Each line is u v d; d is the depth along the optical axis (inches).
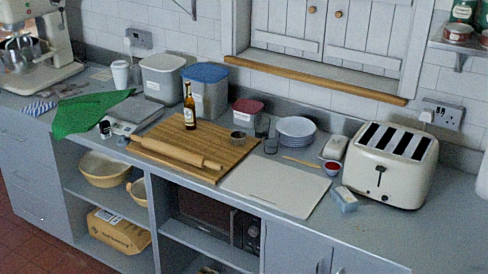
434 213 67.05
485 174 68.25
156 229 85.87
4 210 121.98
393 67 79.52
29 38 99.24
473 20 65.75
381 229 64.39
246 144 80.76
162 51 99.24
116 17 102.08
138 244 99.69
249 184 71.96
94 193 96.19
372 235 63.44
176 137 82.70
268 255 72.75
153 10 95.71
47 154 94.66
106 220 102.82
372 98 77.27
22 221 118.50
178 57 93.90
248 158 77.71
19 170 103.90
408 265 59.03
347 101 81.43
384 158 65.54
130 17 99.90
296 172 74.46
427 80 72.66
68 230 103.86
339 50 83.33
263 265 74.39
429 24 68.64
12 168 105.25
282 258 71.38
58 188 98.21
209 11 88.57
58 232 106.81
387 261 59.87
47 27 100.21
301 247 68.26
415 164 64.05
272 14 87.90
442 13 67.46
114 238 101.88
